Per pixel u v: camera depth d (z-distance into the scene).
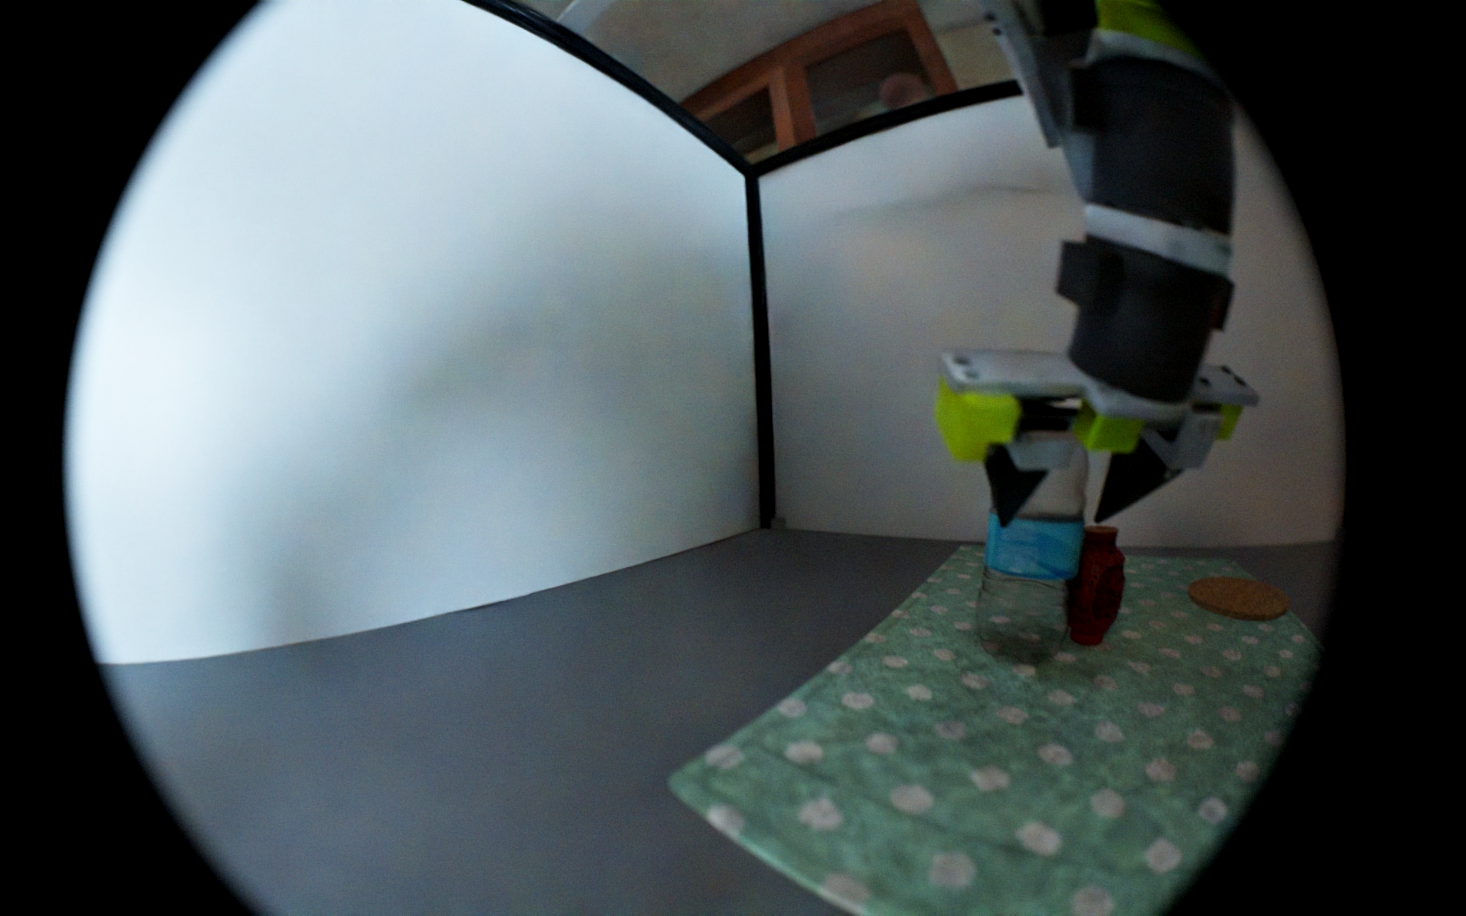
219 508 0.153
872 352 0.549
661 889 0.080
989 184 0.413
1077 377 0.109
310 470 0.208
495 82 0.285
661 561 0.468
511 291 0.333
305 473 0.205
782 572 0.407
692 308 0.534
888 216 0.513
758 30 1.031
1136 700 0.110
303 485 0.204
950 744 0.127
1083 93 0.062
